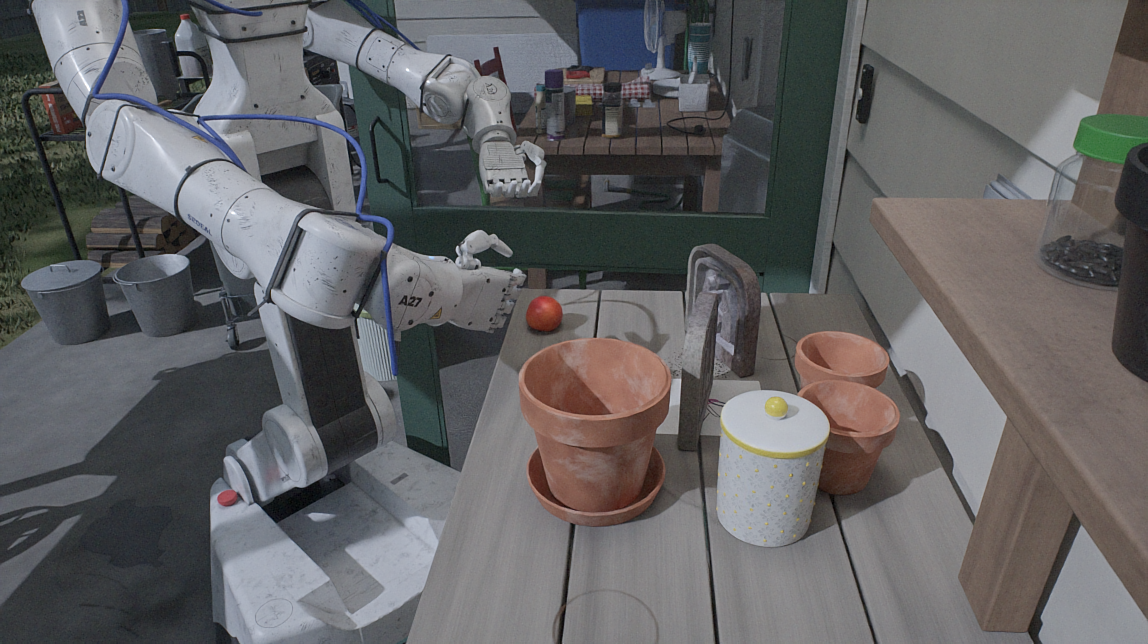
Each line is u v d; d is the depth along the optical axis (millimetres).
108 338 3068
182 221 804
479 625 697
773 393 790
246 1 1033
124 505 2185
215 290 3440
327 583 1427
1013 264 457
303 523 1677
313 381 1333
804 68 1384
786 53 1378
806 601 712
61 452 2410
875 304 1178
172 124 826
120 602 1871
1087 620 608
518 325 1199
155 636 1779
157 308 2991
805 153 1456
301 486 1395
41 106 7057
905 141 1067
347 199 1258
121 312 3270
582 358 865
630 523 809
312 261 718
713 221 1546
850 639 673
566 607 715
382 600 1456
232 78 1092
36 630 1798
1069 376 349
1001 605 658
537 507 834
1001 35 782
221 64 1103
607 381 873
